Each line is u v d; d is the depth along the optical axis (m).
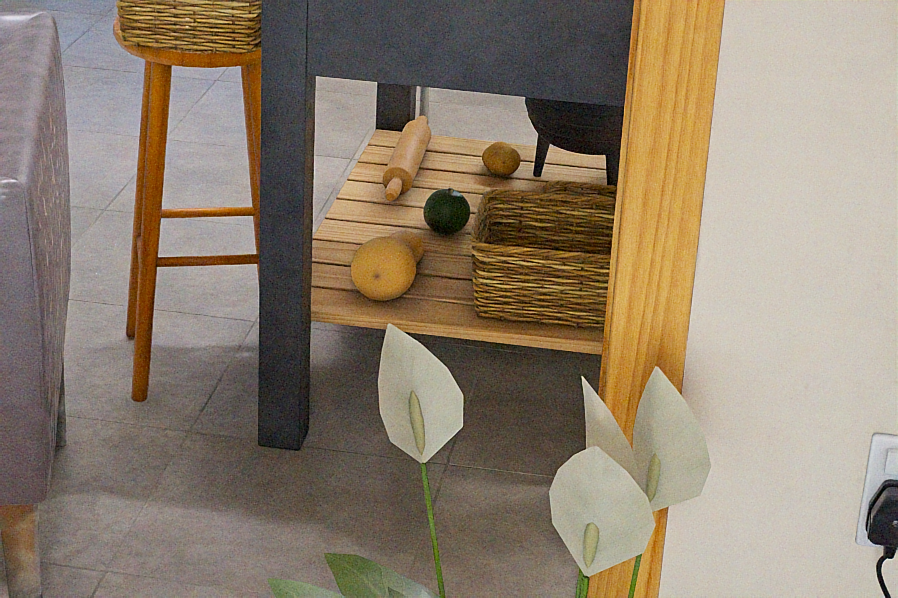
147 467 3.108
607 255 3.056
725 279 1.739
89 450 3.148
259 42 3.101
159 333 3.541
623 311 1.750
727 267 1.734
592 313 3.113
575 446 3.237
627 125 1.692
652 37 1.641
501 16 2.817
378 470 3.135
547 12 2.803
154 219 3.195
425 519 3.007
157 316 3.604
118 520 2.961
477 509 3.041
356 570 2.055
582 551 1.541
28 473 2.406
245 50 3.032
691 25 1.632
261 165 2.977
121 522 2.957
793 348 1.755
